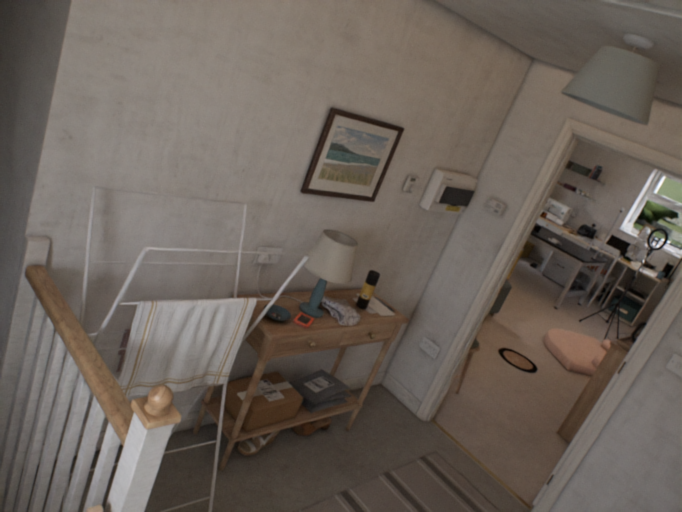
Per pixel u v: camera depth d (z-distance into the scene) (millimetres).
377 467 3133
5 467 2086
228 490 2605
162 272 2305
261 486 2700
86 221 1986
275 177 2441
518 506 3272
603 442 2948
